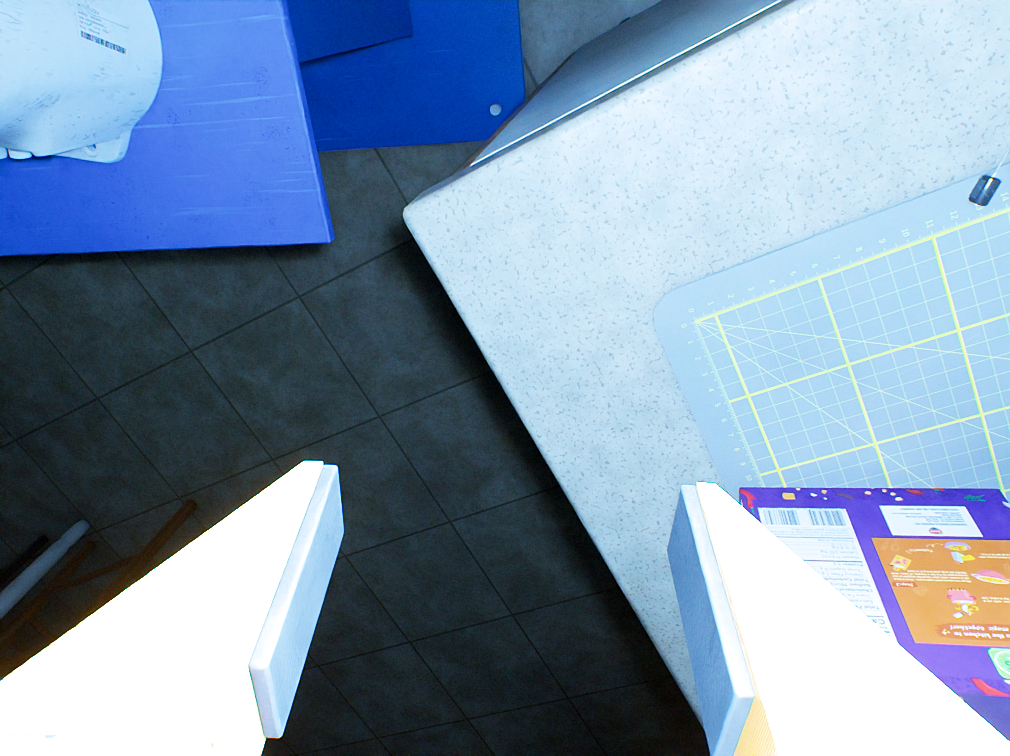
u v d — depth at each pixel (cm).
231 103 54.7
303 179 56.4
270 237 59.3
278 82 53.3
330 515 9.4
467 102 121.5
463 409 151.3
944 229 32.5
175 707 6.6
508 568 169.4
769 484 40.2
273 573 8.0
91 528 188.8
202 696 6.7
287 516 8.8
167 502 179.4
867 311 34.8
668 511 42.5
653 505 42.5
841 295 34.7
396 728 204.6
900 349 35.4
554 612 173.2
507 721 194.6
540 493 157.7
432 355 146.6
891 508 37.4
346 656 194.2
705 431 39.4
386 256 138.4
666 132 33.0
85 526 187.0
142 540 187.4
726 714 7.3
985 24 29.0
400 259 138.2
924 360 35.4
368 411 155.9
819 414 37.7
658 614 46.3
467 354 145.1
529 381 40.2
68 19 46.6
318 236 58.5
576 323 38.1
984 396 35.7
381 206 134.0
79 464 178.8
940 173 31.7
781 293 35.2
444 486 161.6
